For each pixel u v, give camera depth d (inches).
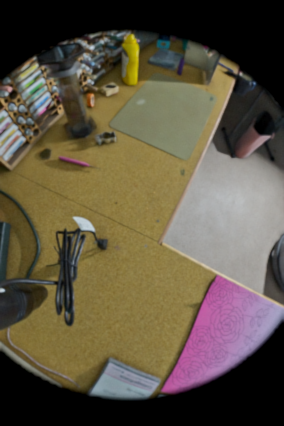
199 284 15.73
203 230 48.27
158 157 20.07
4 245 15.41
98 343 13.86
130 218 17.58
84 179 18.83
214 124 22.28
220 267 45.10
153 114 22.27
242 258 46.00
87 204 17.91
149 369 13.23
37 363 12.83
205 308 14.88
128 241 16.82
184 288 15.59
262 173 55.52
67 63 11.51
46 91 17.36
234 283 15.65
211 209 50.41
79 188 18.46
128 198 18.28
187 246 46.69
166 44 28.18
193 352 13.61
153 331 14.33
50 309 14.60
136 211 17.84
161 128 21.49
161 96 23.59
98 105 22.60
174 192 18.68
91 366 13.17
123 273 15.87
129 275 15.83
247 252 46.58
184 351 13.64
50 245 16.44
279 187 54.09
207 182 53.29
